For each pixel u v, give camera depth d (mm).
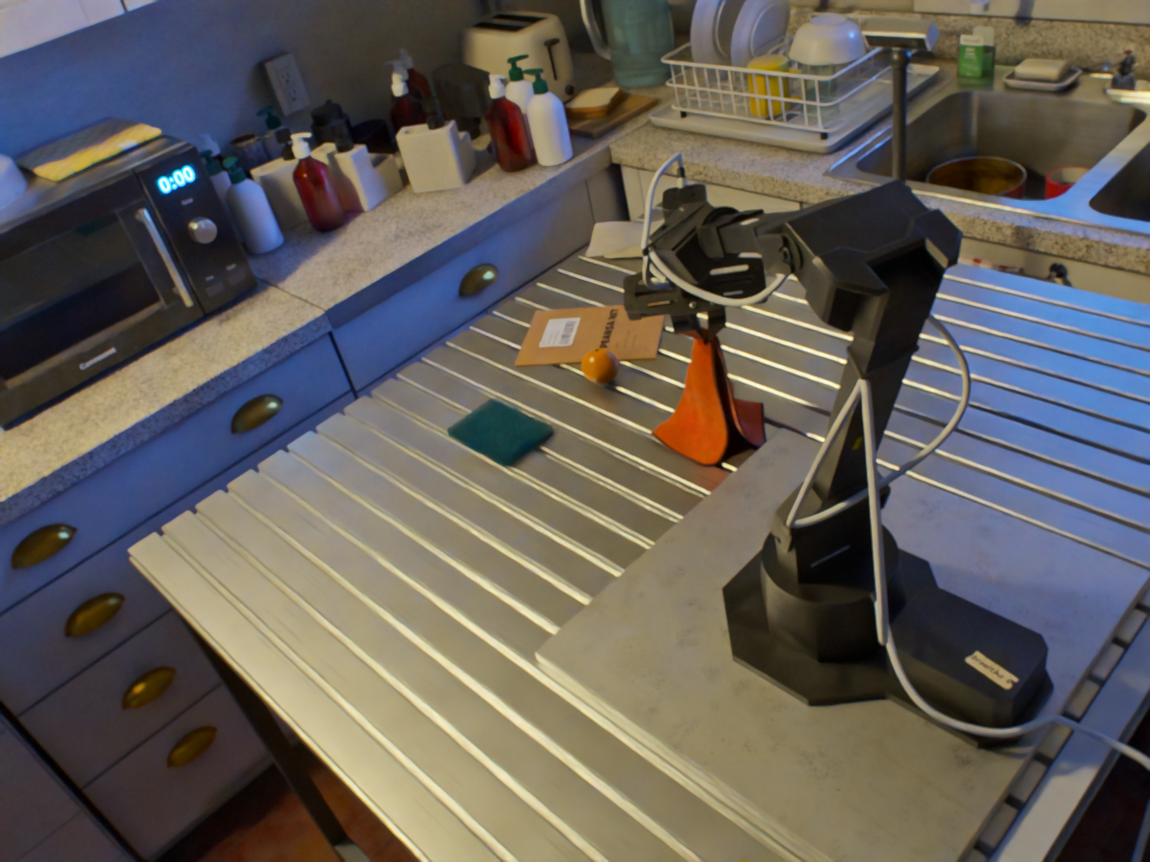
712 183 1910
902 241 612
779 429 1196
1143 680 841
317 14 2148
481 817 858
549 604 1042
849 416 708
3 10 1476
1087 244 1410
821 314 627
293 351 1675
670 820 821
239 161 2063
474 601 1067
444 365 1466
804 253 626
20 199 1569
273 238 1932
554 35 2171
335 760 936
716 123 2005
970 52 1859
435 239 1834
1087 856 1615
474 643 1019
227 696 1847
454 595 1080
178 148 1626
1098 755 796
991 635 823
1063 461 1060
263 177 1944
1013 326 1268
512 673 978
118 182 1562
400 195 2039
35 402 1584
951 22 1995
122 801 1761
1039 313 1279
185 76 1998
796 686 874
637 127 2082
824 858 758
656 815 827
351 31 2216
